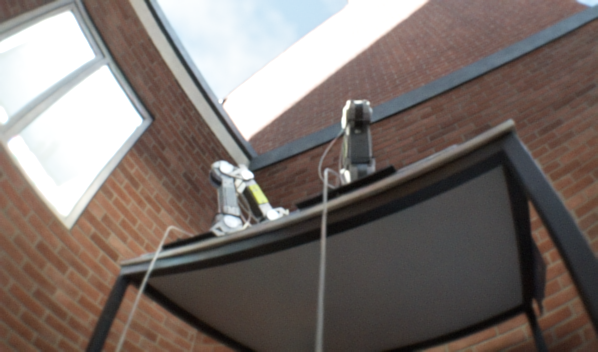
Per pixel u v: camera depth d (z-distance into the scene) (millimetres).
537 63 2301
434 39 3862
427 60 3482
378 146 2525
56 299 897
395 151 2370
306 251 695
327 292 782
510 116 2013
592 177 1247
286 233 632
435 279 754
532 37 2614
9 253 780
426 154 2167
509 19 3315
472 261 721
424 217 637
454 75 2793
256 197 1080
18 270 783
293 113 4016
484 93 2388
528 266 697
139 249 1589
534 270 772
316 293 786
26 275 812
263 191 2745
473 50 3155
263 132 3966
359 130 945
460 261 718
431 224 648
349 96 3668
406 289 775
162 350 1285
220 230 899
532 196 403
